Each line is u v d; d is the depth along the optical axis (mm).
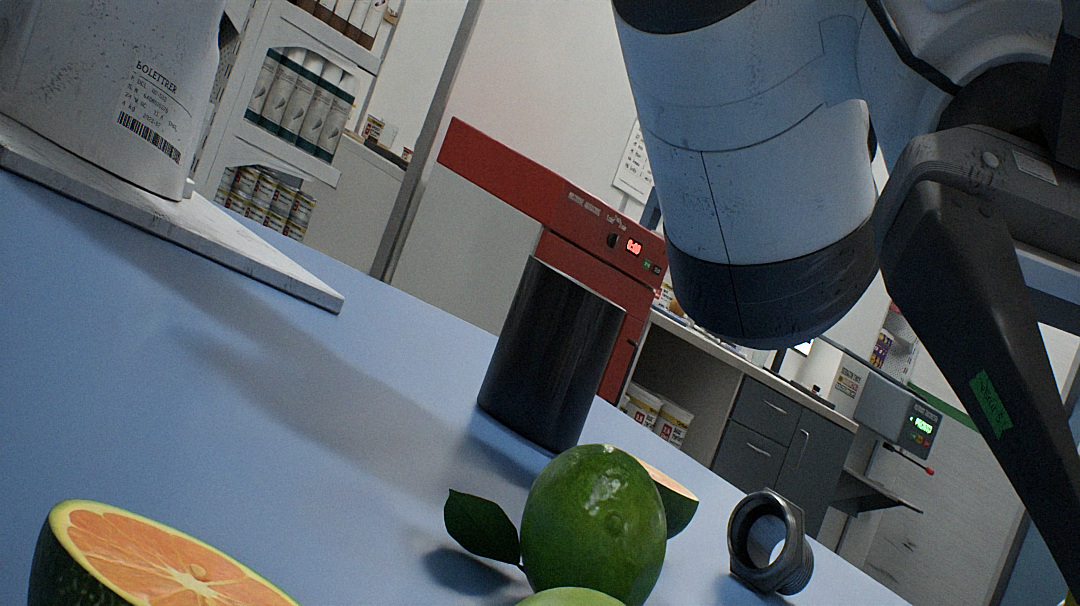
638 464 631
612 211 6096
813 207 722
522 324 1081
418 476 752
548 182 5912
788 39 679
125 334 691
